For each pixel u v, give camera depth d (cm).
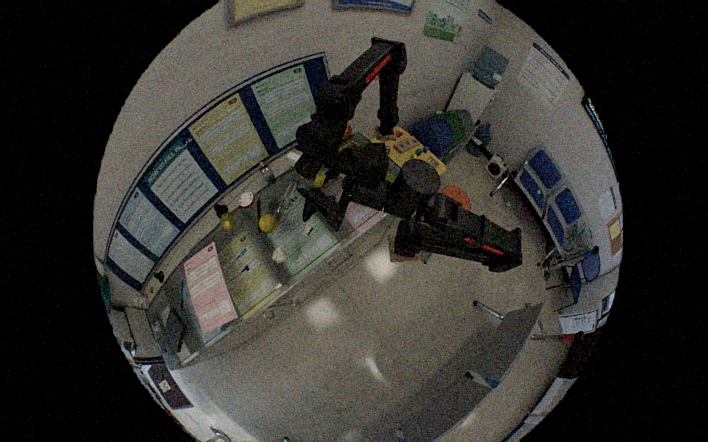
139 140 18.8
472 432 72.6
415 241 41.3
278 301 67.2
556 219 117.9
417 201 24.9
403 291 134.1
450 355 115.2
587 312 58.5
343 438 82.0
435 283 136.9
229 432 59.5
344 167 35.0
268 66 39.3
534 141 116.9
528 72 65.6
